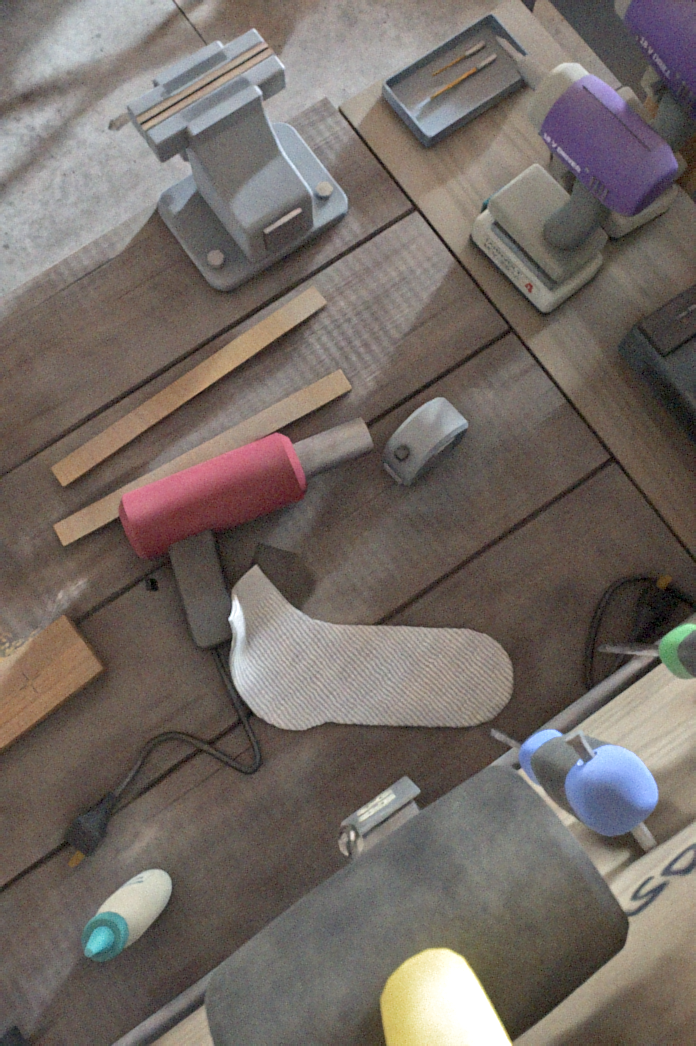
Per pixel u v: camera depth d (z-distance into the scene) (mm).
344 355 862
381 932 204
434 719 787
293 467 772
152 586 778
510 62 924
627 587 815
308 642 800
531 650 804
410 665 796
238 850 769
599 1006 248
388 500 832
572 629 807
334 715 788
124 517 765
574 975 205
